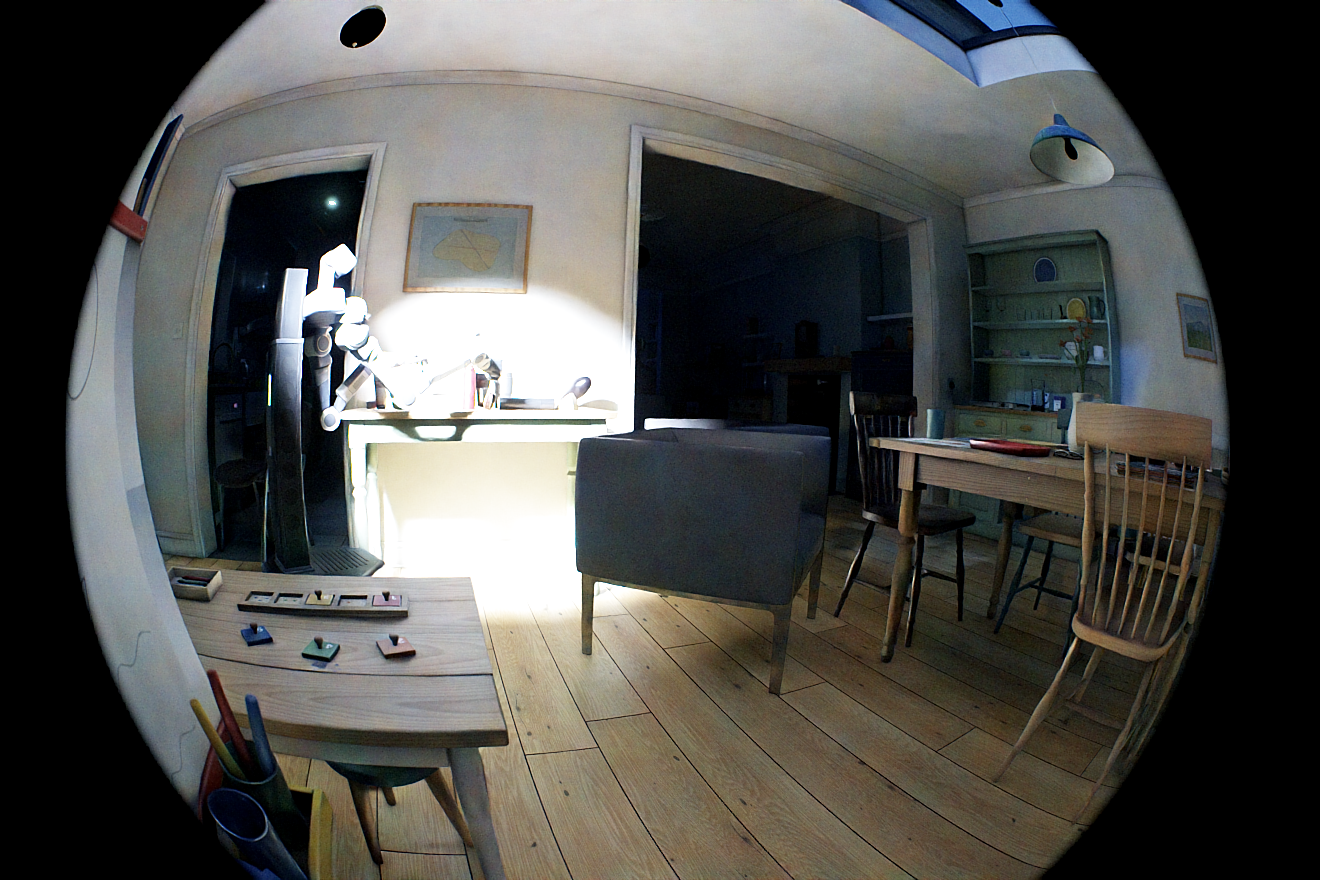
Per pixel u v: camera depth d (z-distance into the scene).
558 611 2.182
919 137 2.808
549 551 2.811
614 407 2.878
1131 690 0.960
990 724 1.159
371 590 0.920
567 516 2.759
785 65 2.284
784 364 5.713
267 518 3.127
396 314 2.447
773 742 1.271
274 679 0.532
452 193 2.467
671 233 6.591
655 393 9.894
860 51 1.978
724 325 7.934
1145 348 2.181
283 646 0.629
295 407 1.572
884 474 2.155
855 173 3.301
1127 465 0.677
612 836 0.905
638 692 1.559
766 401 6.248
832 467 5.450
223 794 0.219
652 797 1.051
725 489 1.545
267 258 4.596
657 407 7.662
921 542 1.808
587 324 2.787
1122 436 0.685
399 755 0.542
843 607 2.235
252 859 0.171
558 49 2.217
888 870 0.699
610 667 1.718
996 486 1.282
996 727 1.133
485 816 0.587
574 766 1.161
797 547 1.490
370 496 2.386
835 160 3.235
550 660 1.741
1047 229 2.923
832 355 5.234
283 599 0.784
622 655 1.813
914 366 3.854
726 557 1.556
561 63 2.371
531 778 1.093
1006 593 2.189
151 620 0.266
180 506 2.047
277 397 1.512
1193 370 1.670
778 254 5.984
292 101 2.005
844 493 5.046
